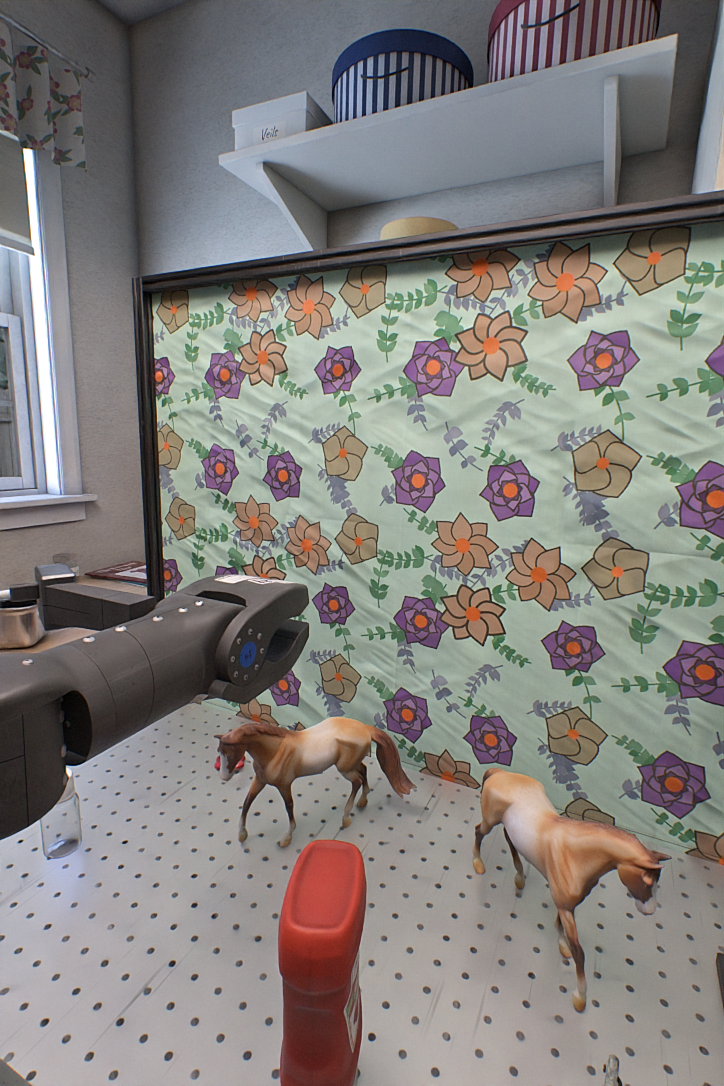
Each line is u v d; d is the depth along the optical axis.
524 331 0.578
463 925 0.493
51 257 1.607
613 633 0.586
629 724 0.593
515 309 0.578
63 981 0.431
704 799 0.571
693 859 0.580
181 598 0.385
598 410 0.558
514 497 0.610
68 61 1.509
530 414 0.588
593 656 0.599
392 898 0.520
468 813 0.643
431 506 0.655
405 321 0.634
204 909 0.501
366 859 0.568
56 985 0.428
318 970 0.297
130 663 0.299
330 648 0.754
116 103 1.753
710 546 0.533
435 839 0.599
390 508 0.680
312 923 0.307
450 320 0.611
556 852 0.434
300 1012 0.311
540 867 0.451
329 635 0.752
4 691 0.234
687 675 0.560
